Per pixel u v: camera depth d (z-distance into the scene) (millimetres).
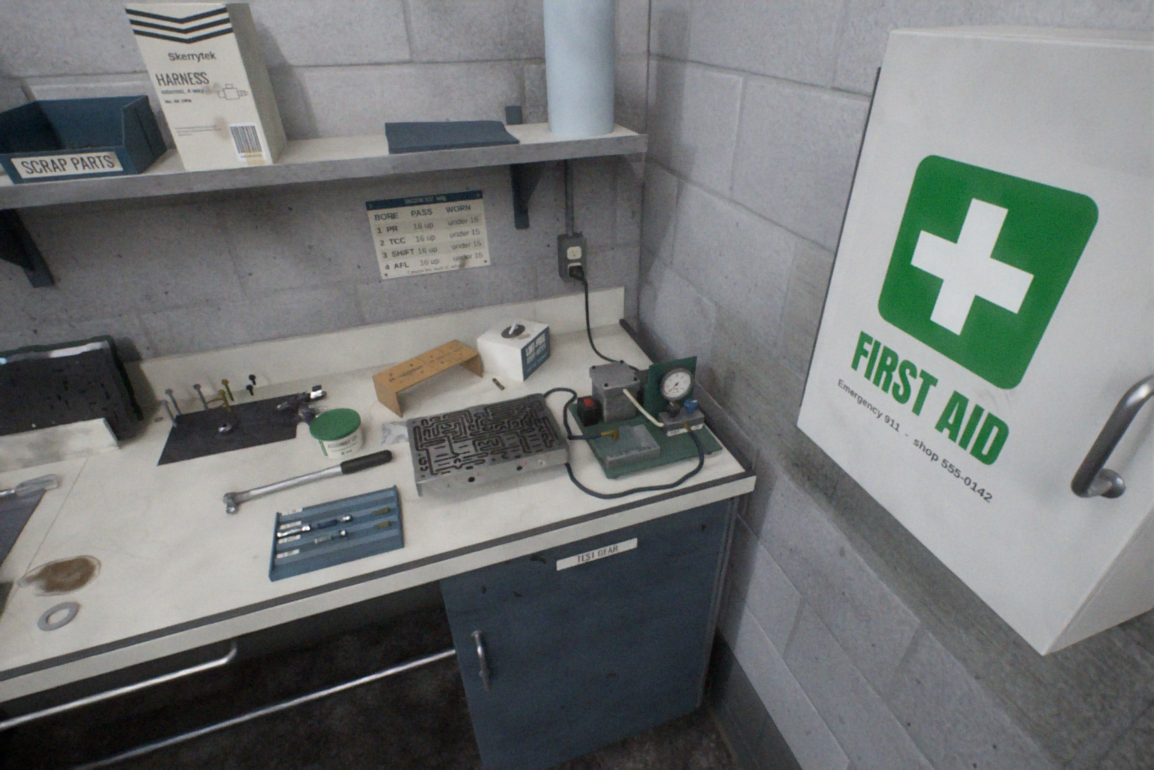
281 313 1254
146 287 1142
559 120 1070
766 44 876
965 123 464
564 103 1048
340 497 1010
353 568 884
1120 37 392
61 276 1086
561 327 1482
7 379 1037
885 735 926
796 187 875
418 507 988
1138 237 371
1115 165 375
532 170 1130
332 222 1193
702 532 1102
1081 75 383
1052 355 435
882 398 604
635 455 1038
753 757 1421
